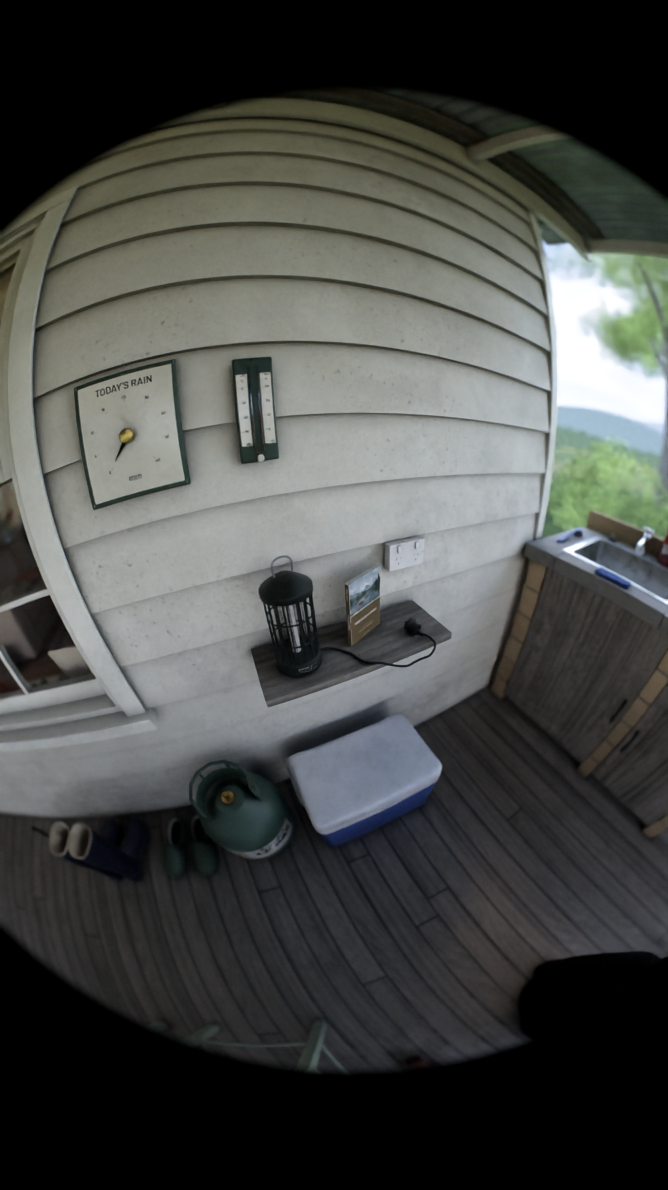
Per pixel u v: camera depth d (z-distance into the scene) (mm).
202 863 688
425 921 544
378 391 614
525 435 888
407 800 843
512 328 656
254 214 275
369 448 675
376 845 852
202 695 773
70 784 650
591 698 913
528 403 826
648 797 579
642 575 957
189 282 332
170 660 683
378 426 664
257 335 448
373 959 417
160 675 681
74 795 666
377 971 367
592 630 893
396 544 788
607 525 1175
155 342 368
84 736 566
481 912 533
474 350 653
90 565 495
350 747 930
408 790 784
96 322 283
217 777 786
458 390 699
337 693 1015
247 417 508
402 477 740
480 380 716
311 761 882
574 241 470
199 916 503
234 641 748
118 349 337
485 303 589
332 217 336
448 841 833
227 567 645
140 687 662
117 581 536
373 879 723
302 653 665
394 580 884
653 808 537
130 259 232
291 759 889
